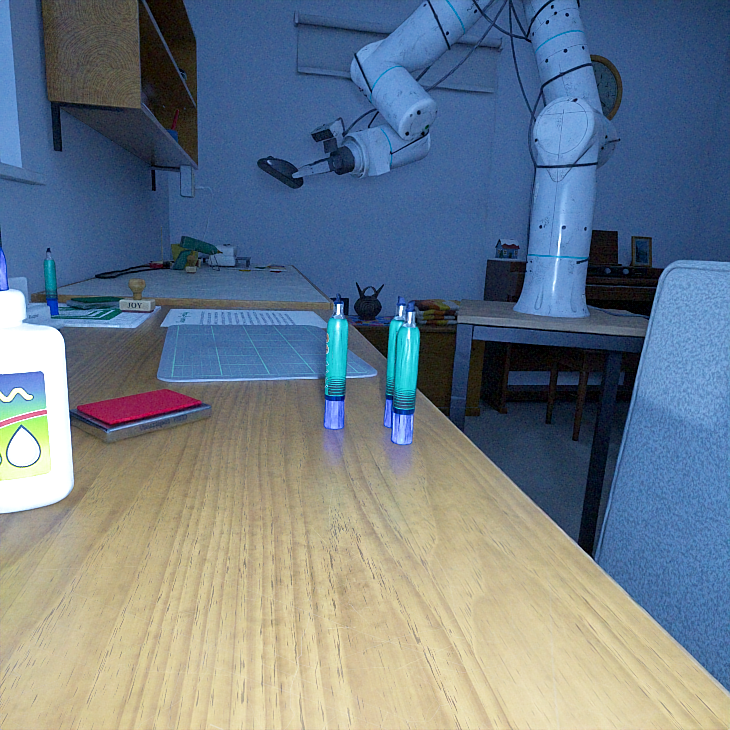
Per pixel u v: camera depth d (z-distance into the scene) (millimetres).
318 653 207
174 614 224
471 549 283
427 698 189
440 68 3007
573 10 1146
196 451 391
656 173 3386
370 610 233
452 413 1134
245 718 178
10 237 1064
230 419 462
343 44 2893
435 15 1151
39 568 249
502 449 2551
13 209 1076
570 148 1080
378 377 629
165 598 233
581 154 1087
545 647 216
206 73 2823
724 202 3301
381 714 182
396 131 1209
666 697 195
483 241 3282
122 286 1361
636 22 3162
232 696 186
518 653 212
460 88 3041
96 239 1627
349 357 714
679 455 603
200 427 439
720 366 562
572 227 1122
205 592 239
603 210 3376
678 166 3402
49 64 1196
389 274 3223
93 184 1593
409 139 1228
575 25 1145
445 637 219
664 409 625
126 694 184
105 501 313
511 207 3268
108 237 1757
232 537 283
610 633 226
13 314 279
